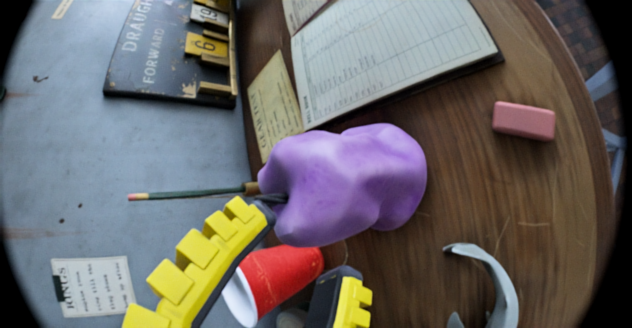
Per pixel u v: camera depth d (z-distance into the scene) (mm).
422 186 142
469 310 114
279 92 289
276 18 305
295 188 100
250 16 375
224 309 241
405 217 144
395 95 170
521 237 95
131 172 214
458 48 121
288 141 110
